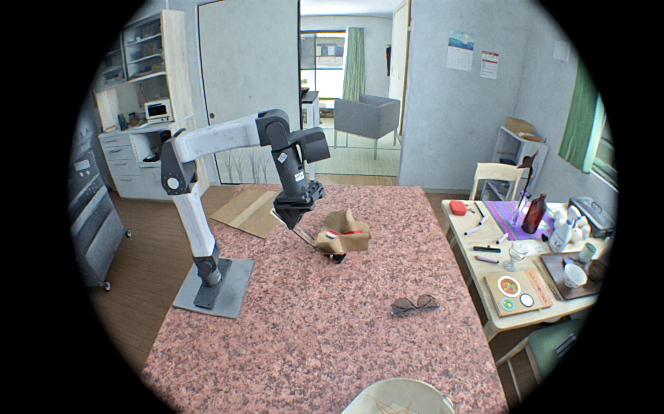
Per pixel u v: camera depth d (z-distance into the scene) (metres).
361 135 3.267
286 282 0.733
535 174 1.724
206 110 2.260
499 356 1.091
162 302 1.351
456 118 2.205
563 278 0.739
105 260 1.353
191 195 0.504
